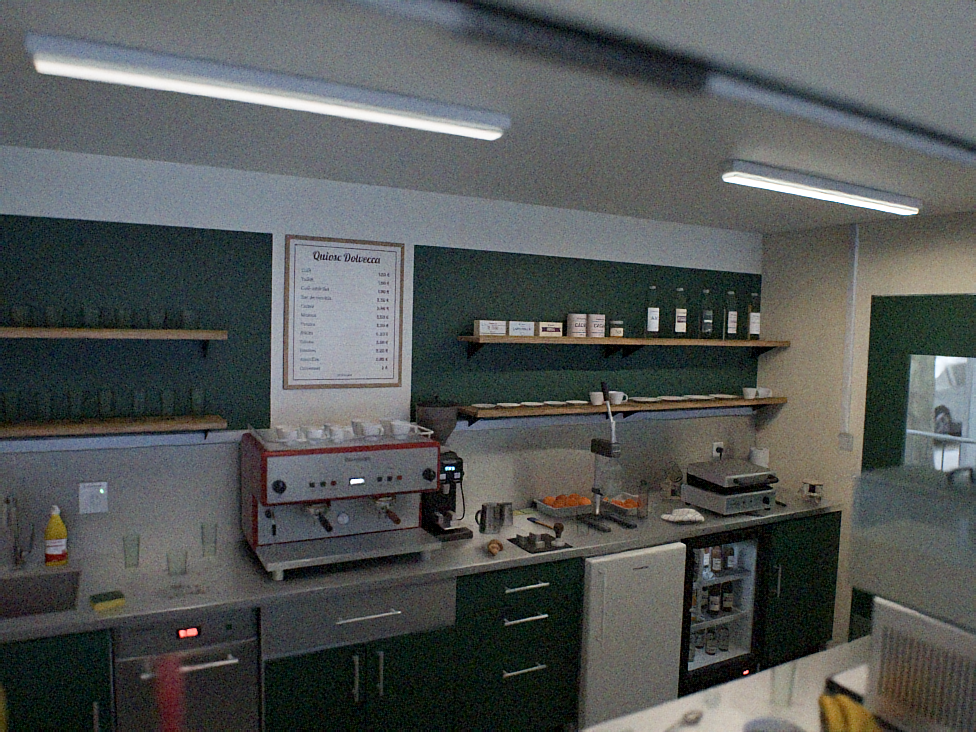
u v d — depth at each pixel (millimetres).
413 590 2619
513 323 3329
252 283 2894
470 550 2900
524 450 3564
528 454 3577
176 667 850
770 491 3627
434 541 2766
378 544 2705
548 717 2957
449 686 2717
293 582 2480
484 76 1693
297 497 2517
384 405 3206
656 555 3123
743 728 1512
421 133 2232
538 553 2885
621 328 3635
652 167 2613
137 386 2709
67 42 1464
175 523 2794
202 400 2828
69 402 2598
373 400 3180
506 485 3526
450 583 2692
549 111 1961
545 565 2898
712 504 3547
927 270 3414
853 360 3781
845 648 2006
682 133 2137
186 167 2745
